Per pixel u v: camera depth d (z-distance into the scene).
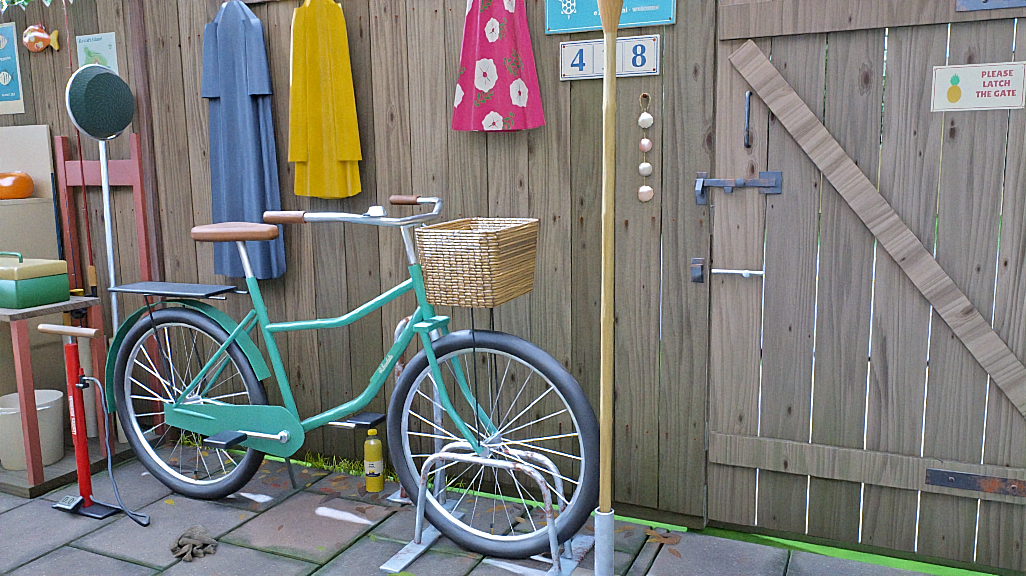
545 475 2.628
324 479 2.899
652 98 2.307
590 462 2.118
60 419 3.004
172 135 3.079
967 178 2.010
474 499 2.704
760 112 2.189
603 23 1.761
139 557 2.341
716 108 2.294
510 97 2.388
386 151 2.697
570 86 2.406
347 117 2.631
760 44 2.164
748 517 2.367
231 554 2.351
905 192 2.073
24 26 3.330
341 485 2.842
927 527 2.167
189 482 2.762
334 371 2.925
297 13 2.659
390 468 2.903
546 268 2.519
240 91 2.807
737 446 2.327
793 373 2.255
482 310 2.634
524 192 2.512
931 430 2.128
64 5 2.986
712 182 2.258
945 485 2.110
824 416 2.237
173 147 3.086
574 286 2.490
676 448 2.429
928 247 2.069
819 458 2.237
